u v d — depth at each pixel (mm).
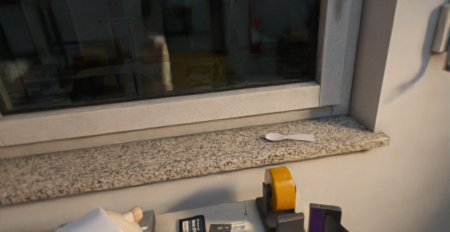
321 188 962
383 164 970
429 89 875
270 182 743
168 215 837
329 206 620
